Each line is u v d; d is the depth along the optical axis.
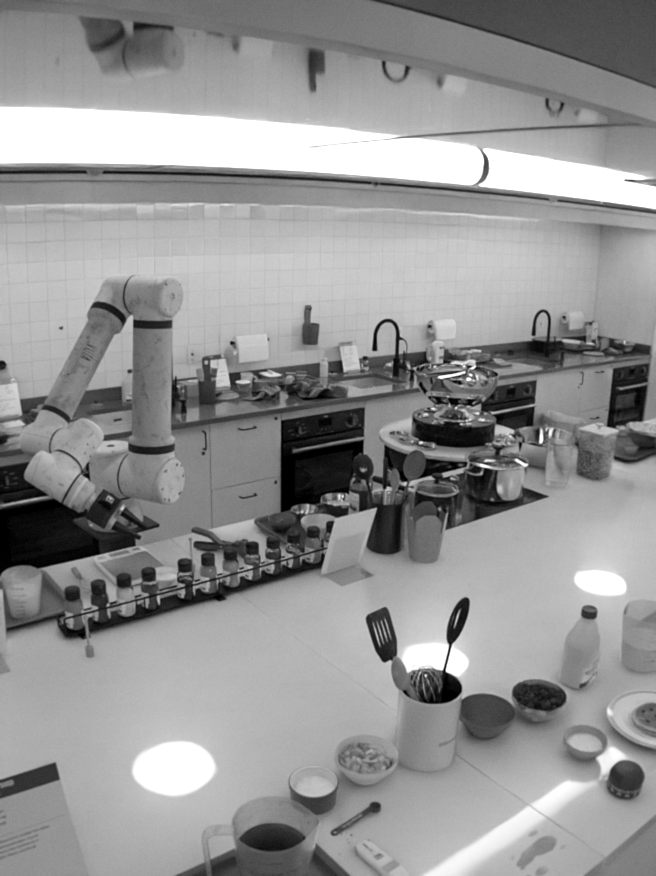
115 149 1.180
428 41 0.582
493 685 1.670
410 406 4.917
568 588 2.136
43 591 2.020
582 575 2.218
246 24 0.486
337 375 5.188
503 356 6.136
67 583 2.085
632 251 6.575
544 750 1.442
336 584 2.148
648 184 1.779
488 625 1.934
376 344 5.033
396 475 2.244
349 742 1.407
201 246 4.470
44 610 1.919
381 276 5.355
